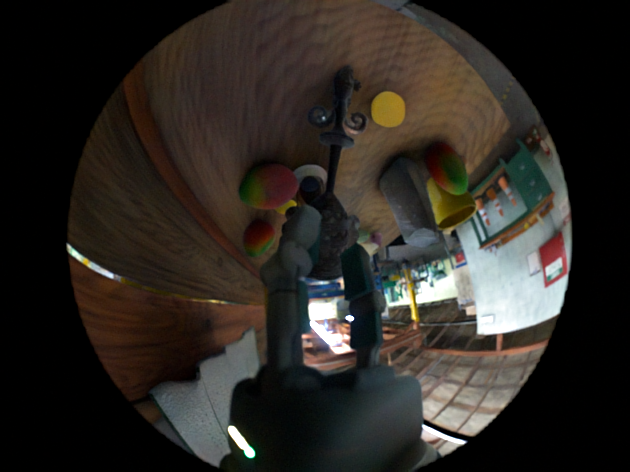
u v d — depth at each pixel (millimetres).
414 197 190
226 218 319
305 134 170
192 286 216
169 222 162
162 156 120
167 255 156
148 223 115
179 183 178
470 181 1346
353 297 73
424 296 8103
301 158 206
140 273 94
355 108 138
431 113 126
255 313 662
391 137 175
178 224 186
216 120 123
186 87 64
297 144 183
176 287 168
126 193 68
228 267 411
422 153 196
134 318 64
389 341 4061
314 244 60
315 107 108
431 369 2592
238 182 229
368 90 114
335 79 91
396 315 9119
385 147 193
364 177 253
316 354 4276
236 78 83
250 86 98
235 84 90
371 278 76
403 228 216
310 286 3200
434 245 4089
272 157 197
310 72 95
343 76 88
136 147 64
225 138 150
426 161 181
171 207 165
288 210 131
